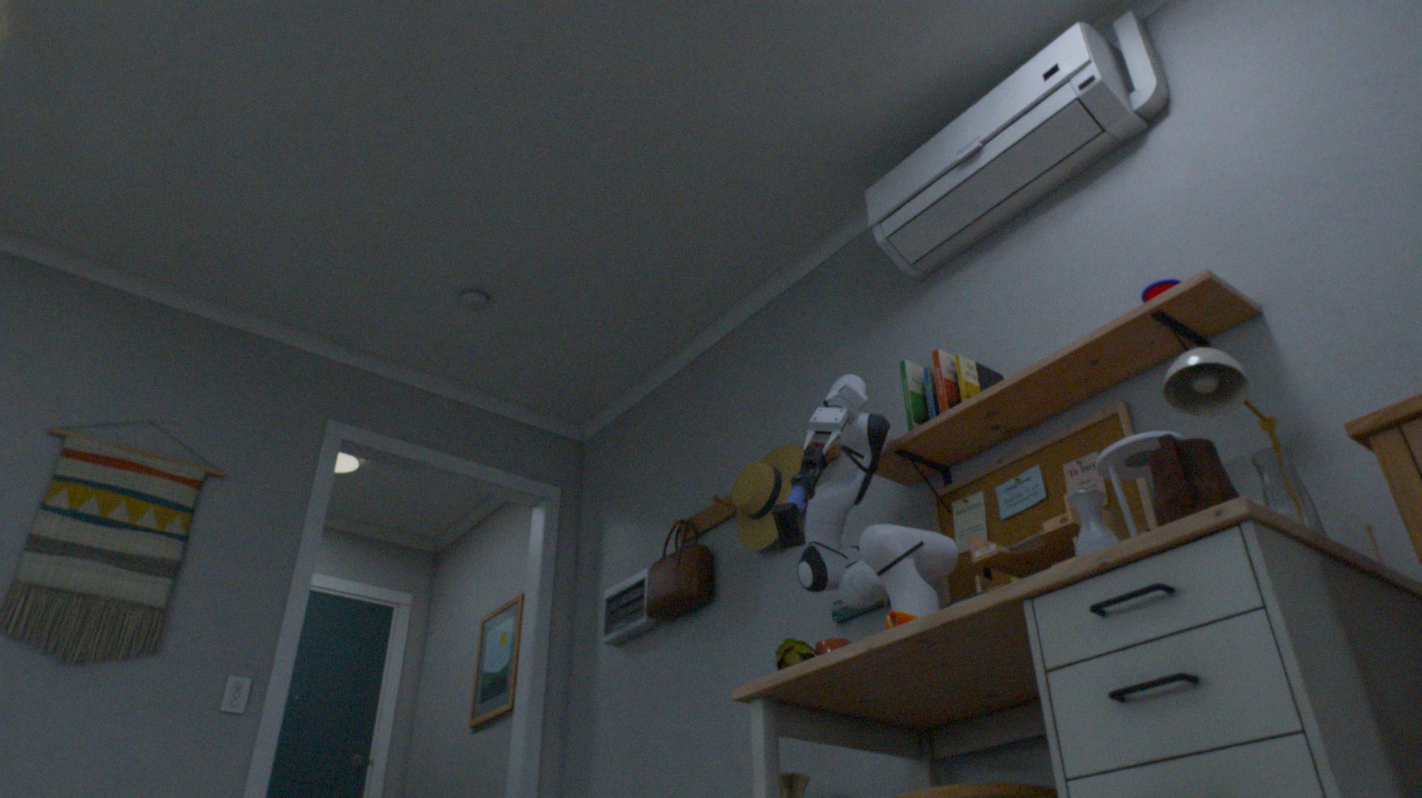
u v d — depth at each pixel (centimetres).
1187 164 249.3
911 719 240.4
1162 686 149.1
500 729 444.6
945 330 299.5
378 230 351.6
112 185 331.0
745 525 336.9
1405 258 200.3
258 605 349.8
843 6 277.4
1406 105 210.1
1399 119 210.3
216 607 341.2
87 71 291.8
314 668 506.7
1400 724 147.3
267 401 384.1
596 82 298.3
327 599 526.2
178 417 361.1
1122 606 158.4
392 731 517.0
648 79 297.6
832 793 276.2
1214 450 167.2
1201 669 145.3
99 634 315.1
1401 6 218.0
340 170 326.9
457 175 329.7
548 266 369.7
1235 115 242.8
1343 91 222.4
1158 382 236.1
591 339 409.2
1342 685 140.9
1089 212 269.6
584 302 388.4
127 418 350.3
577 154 322.7
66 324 351.5
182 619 333.2
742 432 367.8
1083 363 236.8
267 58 289.0
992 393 248.0
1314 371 207.6
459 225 350.1
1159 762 155.0
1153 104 259.6
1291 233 221.4
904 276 322.7
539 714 395.1
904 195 301.5
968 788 174.2
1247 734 137.4
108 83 295.6
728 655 332.3
